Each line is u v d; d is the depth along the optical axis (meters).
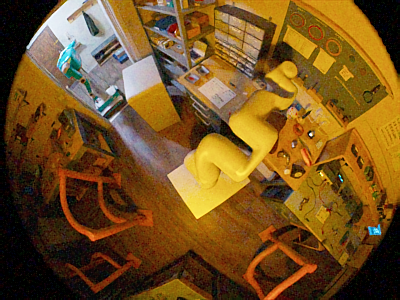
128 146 2.004
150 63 1.318
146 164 1.914
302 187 0.992
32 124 0.685
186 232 1.632
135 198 1.783
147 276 1.386
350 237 0.731
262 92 0.409
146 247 1.566
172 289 0.788
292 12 0.498
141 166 1.910
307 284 1.101
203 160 0.437
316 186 0.980
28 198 0.869
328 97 0.748
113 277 0.875
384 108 0.331
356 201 0.807
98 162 1.662
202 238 1.600
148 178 1.858
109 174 1.844
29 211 0.778
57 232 1.066
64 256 1.305
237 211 1.682
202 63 1.236
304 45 0.632
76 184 1.506
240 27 0.771
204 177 0.474
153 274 1.416
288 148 0.975
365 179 0.560
